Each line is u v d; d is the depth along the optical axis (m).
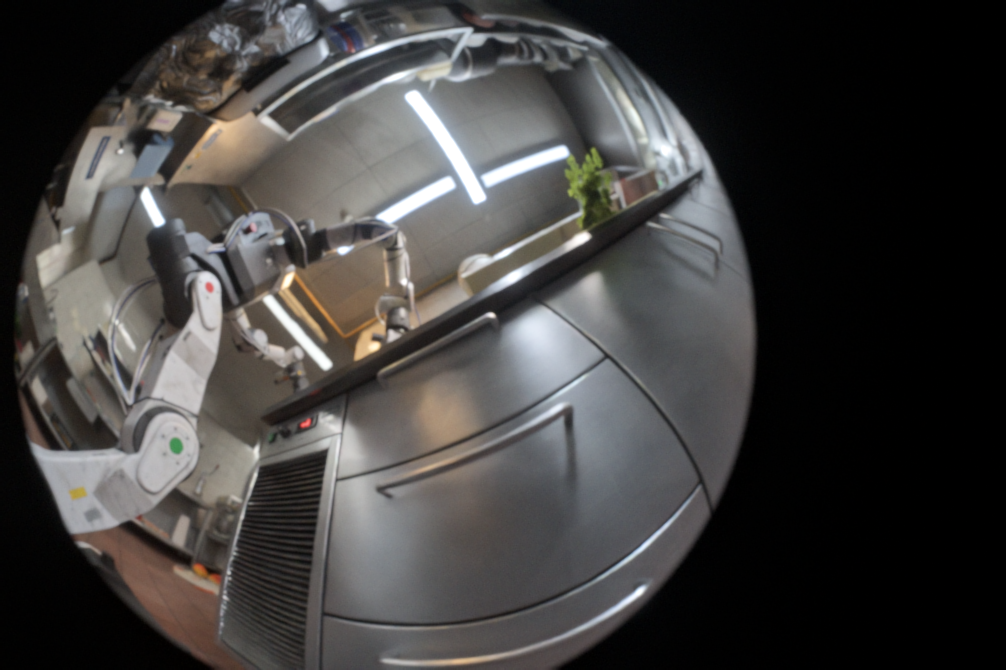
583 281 0.344
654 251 0.228
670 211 0.208
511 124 1.349
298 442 0.492
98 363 1.083
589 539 0.091
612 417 0.165
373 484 0.301
